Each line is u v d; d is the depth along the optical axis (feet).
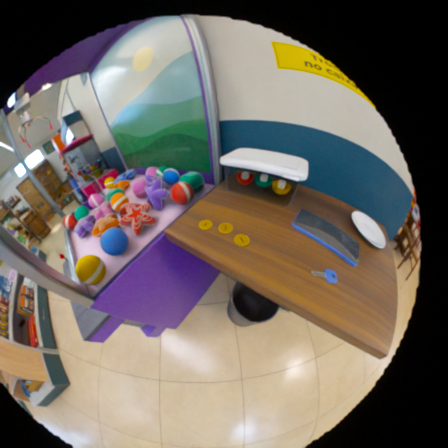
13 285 2.660
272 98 0.597
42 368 1.581
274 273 0.552
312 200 0.819
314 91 0.325
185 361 2.495
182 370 2.365
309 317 0.419
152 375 2.341
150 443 0.999
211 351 2.555
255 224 0.769
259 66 0.407
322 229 0.601
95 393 1.935
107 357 2.679
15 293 3.230
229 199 0.986
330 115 0.386
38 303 3.420
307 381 1.472
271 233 0.701
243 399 1.690
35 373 1.210
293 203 0.832
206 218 0.887
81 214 1.645
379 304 0.242
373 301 0.275
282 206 0.831
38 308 3.242
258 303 2.927
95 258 0.903
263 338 2.476
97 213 1.500
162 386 2.147
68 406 1.373
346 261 0.466
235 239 0.718
